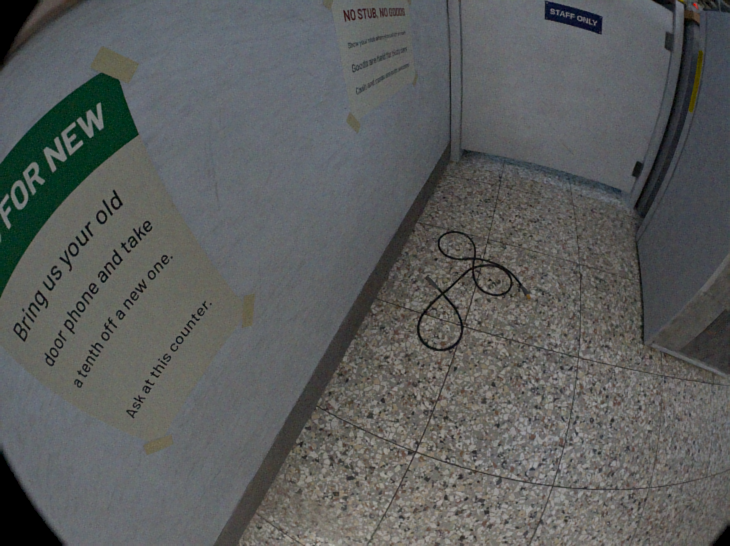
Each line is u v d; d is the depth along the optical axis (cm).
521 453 39.6
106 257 12.8
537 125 82.0
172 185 17.5
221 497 26.1
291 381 41.5
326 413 50.1
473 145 100.6
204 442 24.1
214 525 23.3
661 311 42.0
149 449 15.9
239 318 28.5
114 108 10.1
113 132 10.8
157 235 17.2
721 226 22.6
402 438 45.5
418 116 64.9
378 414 49.3
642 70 44.8
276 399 38.2
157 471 16.2
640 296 56.2
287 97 26.4
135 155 13.4
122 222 13.8
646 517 17.3
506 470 37.9
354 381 54.6
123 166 12.7
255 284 30.2
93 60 6.4
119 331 14.3
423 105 66.1
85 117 8.0
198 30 13.4
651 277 51.8
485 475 38.1
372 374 55.4
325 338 49.6
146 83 11.8
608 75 54.4
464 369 53.7
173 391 20.1
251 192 26.3
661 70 39.6
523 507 31.7
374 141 48.0
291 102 27.2
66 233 9.0
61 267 8.8
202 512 21.6
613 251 68.4
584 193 88.7
